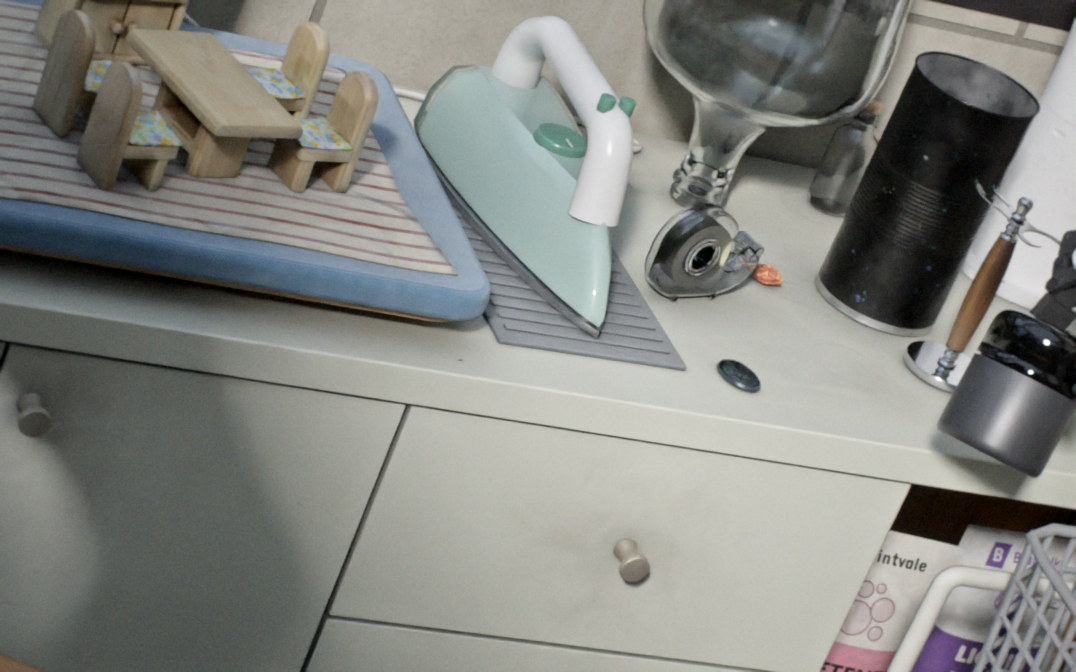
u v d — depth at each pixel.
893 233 2.385
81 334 2.020
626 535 2.241
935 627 2.636
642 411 2.178
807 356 2.336
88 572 2.130
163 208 2.070
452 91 2.372
